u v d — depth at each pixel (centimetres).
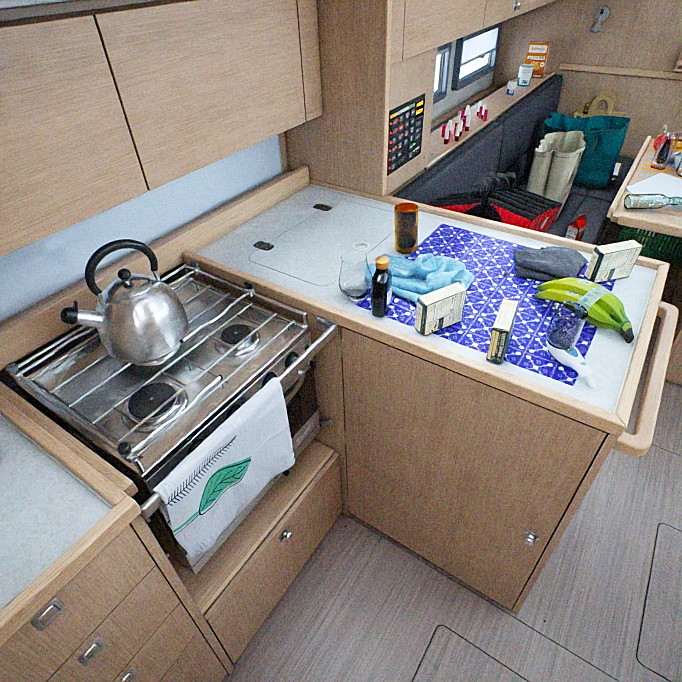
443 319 103.1
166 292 101.8
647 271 120.8
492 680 129.8
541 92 267.0
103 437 84.2
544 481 100.8
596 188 264.7
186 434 89.1
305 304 112.6
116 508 72.3
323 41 137.0
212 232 138.6
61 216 93.4
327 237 139.7
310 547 151.6
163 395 95.7
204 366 105.7
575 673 130.5
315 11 132.2
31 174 86.3
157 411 91.7
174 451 87.2
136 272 121.3
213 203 148.3
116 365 106.9
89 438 89.3
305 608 145.2
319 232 142.2
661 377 101.3
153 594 88.2
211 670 121.1
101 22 87.4
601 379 92.5
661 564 152.0
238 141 125.1
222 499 94.5
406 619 142.1
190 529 86.6
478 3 167.3
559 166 219.3
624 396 86.4
